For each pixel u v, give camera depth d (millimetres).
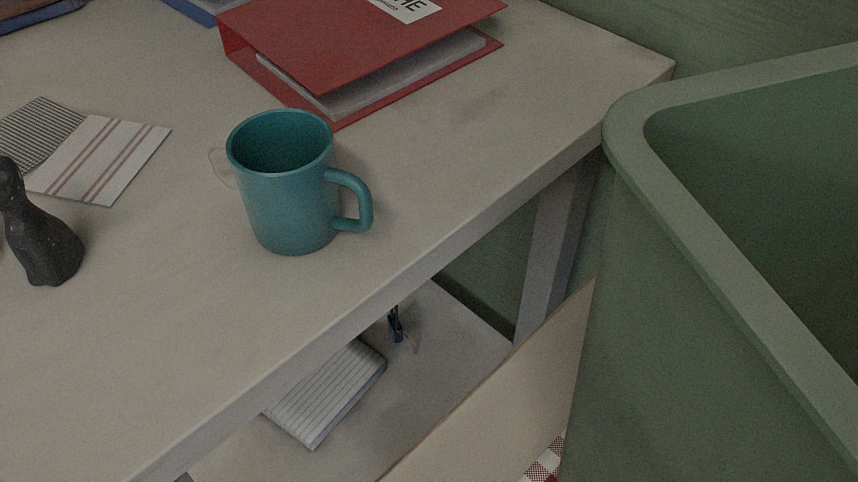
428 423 1124
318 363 499
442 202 568
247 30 665
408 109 657
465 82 688
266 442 1102
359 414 1136
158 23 772
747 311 147
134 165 598
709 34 676
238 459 1083
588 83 686
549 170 620
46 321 485
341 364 1158
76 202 570
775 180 245
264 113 503
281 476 1063
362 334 1247
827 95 220
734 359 166
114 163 600
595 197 930
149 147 615
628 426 245
